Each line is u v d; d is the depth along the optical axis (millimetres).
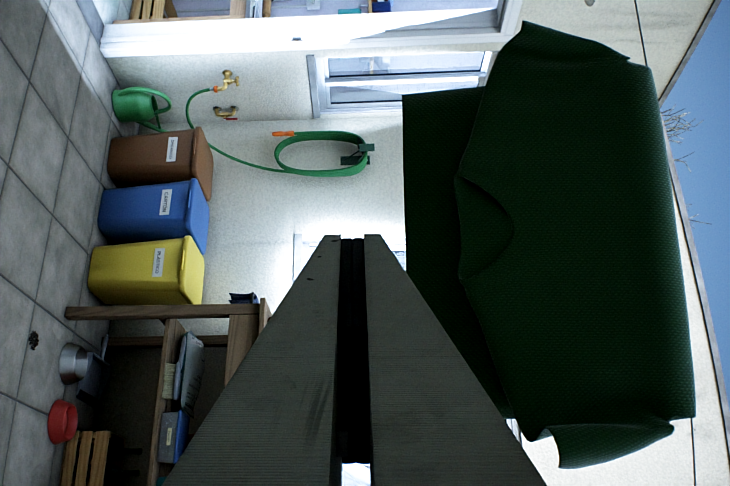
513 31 3278
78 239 3118
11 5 2518
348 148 3857
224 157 3887
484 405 67
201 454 62
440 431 64
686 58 3410
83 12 3217
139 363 3383
